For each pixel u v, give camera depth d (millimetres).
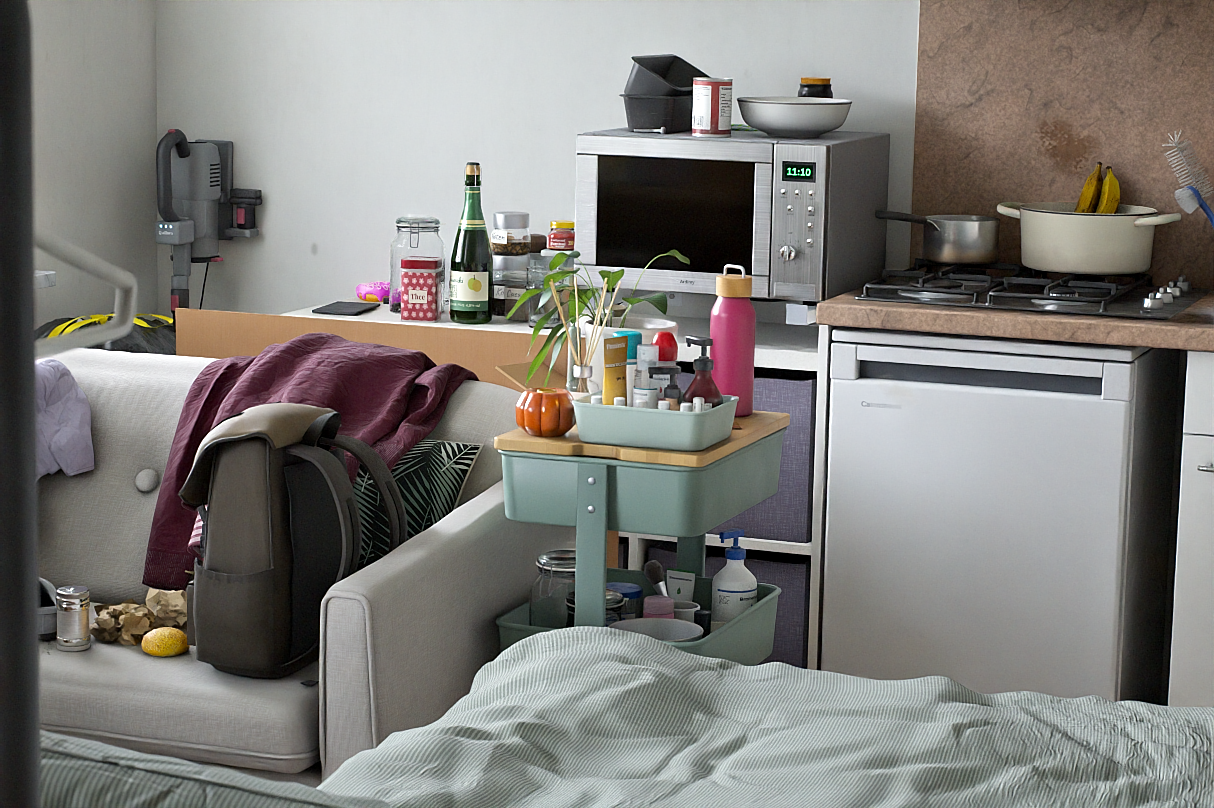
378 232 5970
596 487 4091
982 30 5429
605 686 3175
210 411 4683
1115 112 5358
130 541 4632
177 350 5459
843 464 5056
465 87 5848
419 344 5264
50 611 4284
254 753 4034
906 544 5034
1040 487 4929
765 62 5603
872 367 5035
